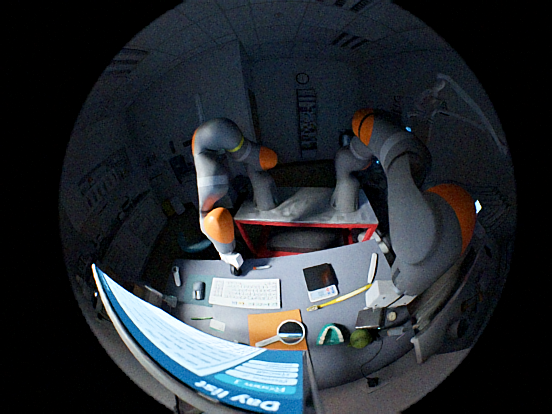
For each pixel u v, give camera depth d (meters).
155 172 1.730
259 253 1.317
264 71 1.847
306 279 0.562
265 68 1.796
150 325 0.069
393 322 0.319
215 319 0.426
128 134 1.021
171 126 1.406
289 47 1.190
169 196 2.289
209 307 0.470
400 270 0.156
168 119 1.302
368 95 1.929
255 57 1.455
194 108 1.347
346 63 1.663
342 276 0.568
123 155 0.981
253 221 0.945
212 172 0.426
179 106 1.232
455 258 0.064
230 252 0.557
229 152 0.548
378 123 0.245
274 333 0.390
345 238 1.348
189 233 1.899
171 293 0.488
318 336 0.361
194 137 0.405
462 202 0.063
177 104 1.195
